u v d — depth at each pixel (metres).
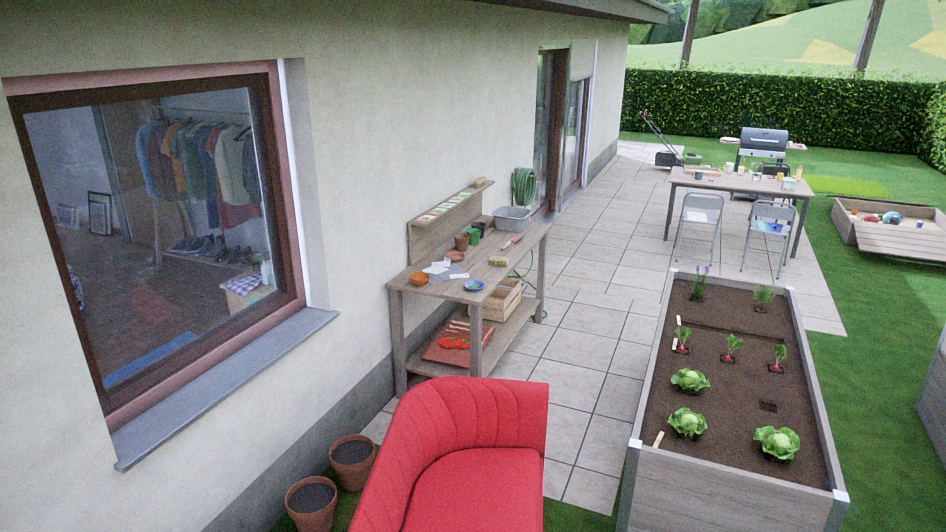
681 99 13.077
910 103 11.420
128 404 2.037
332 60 2.581
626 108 13.549
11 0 1.370
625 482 2.325
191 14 1.857
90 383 1.731
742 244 6.501
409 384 3.841
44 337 1.579
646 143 12.384
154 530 2.047
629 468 2.291
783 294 3.707
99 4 1.573
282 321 2.776
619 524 2.418
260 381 2.471
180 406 2.143
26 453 1.578
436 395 2.577
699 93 12.884
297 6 2.313
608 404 3.663
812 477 2.172
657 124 13.481
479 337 3.268
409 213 3.519
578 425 3.465
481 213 4.587
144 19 1.706
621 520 2.406
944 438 3.192
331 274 2.845
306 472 2.911
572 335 4.493
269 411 2.560
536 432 2.633
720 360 3.012
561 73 6.827
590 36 7.445
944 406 3.258
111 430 1.987
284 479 2.744
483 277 3.433
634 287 5.361
